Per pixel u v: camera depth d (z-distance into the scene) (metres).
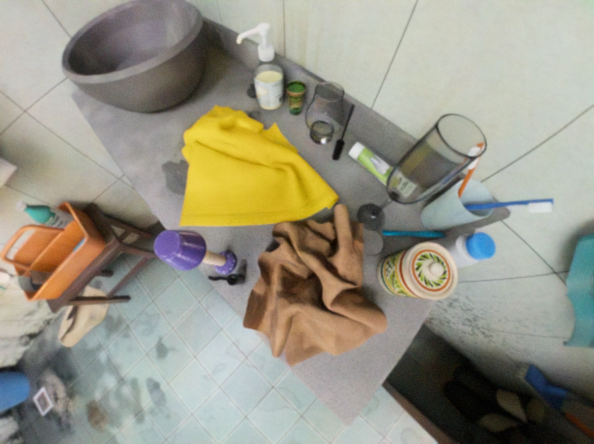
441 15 0.193
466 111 0.249
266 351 0.931
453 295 0.591
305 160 0.401
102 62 0.423
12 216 0.540
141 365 0.896
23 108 0.417
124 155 0.409
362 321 0.246
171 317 0.979
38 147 0.506
